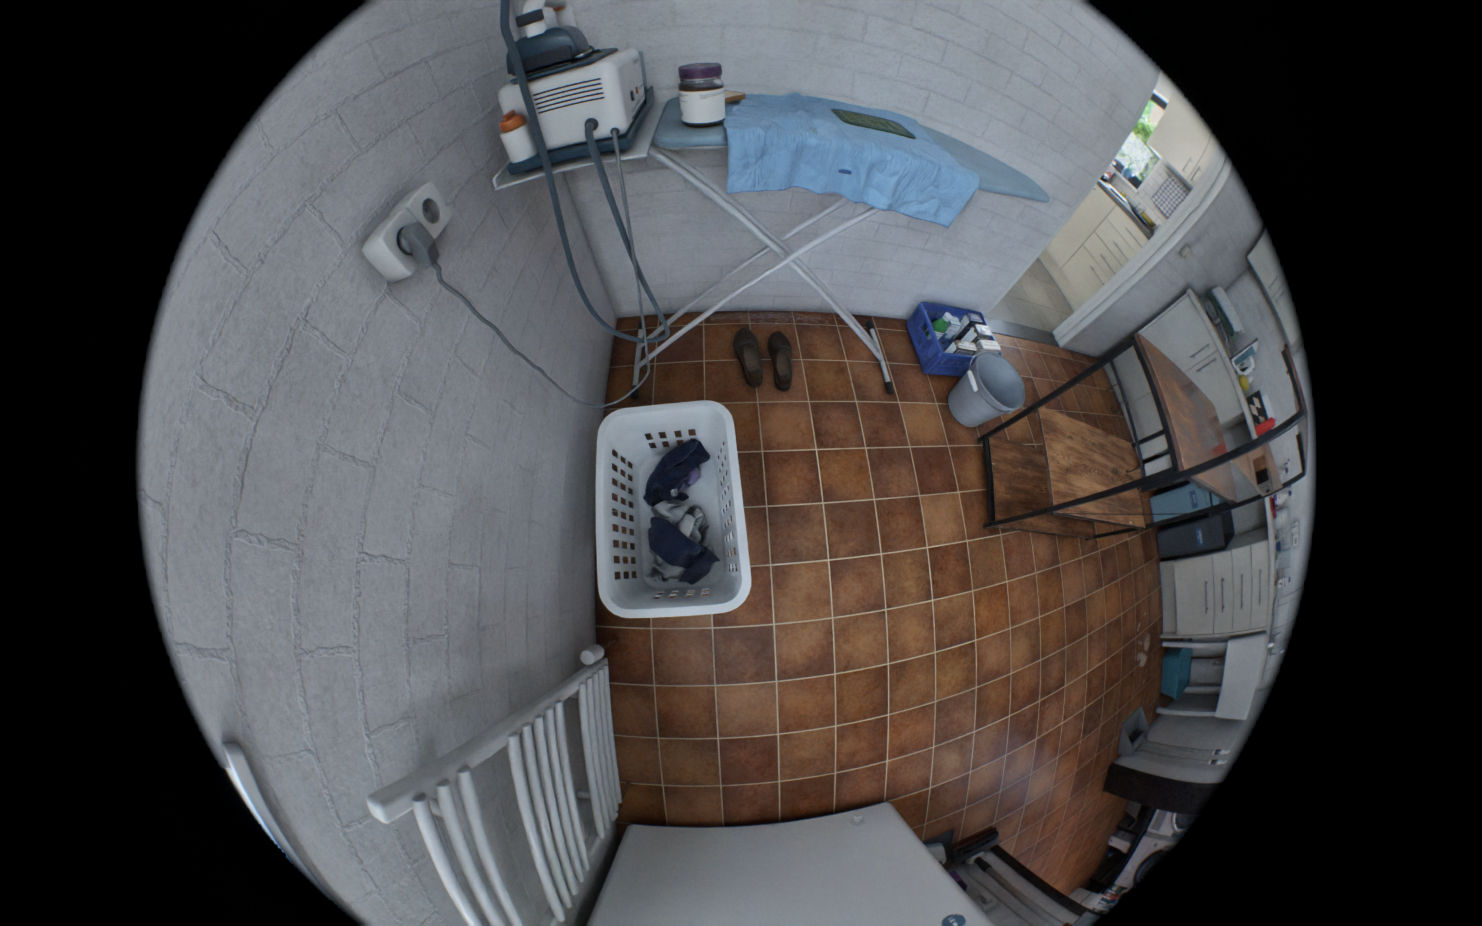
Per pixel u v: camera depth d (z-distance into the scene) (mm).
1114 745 664
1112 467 804
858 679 929
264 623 99
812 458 1170
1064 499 765
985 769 765
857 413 1230
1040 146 466
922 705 885
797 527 1093
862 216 637
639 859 544
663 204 858
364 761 148
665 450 1136
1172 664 681
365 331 245
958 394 1165
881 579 1036
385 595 270
